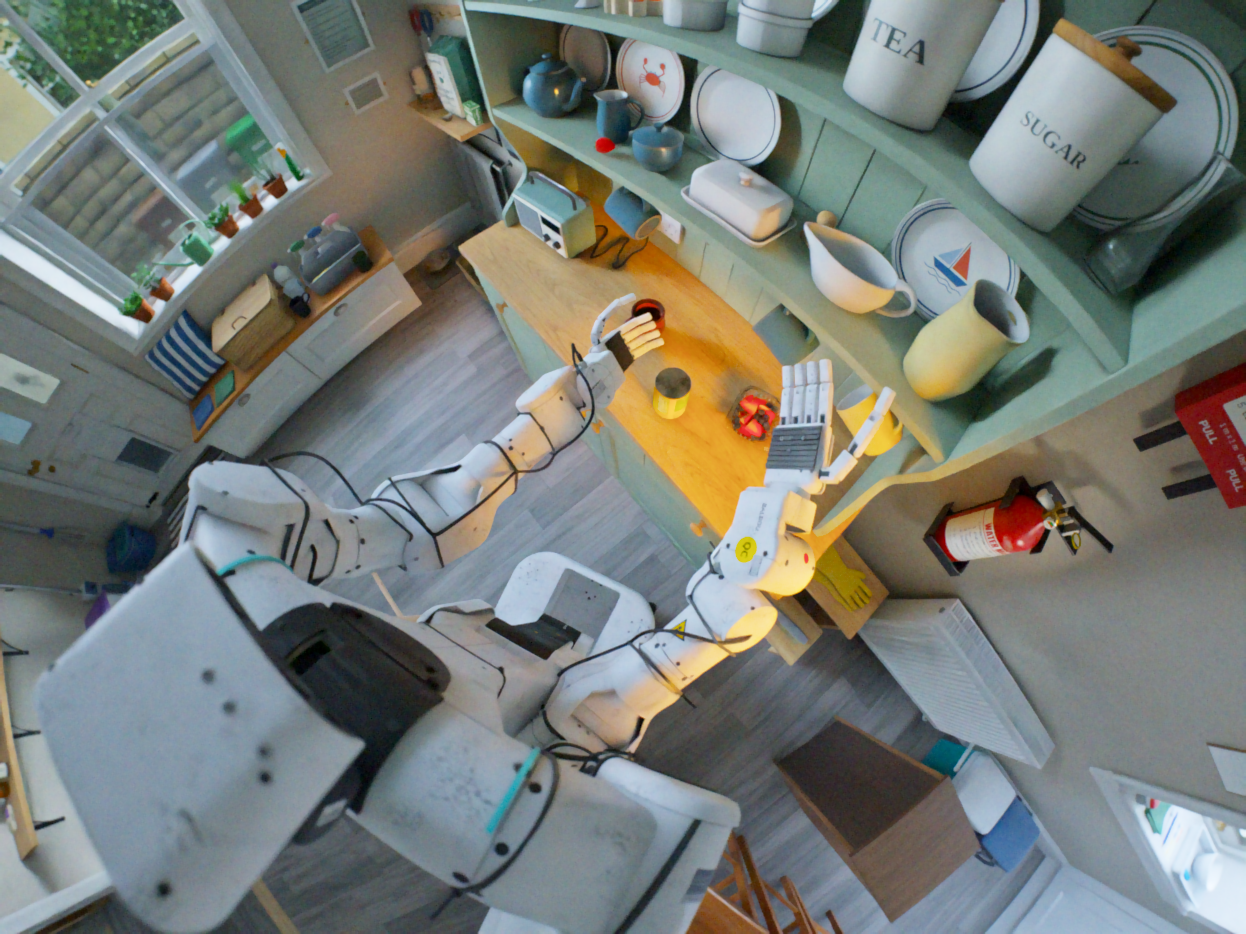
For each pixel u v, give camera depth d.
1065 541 0.458
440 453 1.814
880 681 1.474
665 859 0.167
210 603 0.096
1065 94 0.123
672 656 0.439
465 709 0.211
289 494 0.301
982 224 0.236
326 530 0.358
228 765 0.066
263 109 0.961
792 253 0.551
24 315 0.548
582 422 0.665
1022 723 0.747
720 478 0.859
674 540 1.529
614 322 0.979
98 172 0.586
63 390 0.836
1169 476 0.285
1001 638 0.820
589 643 0.973
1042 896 0.833
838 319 0.513
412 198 1.824
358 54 0.980
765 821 1.299
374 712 0.164
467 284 2.124
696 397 0.916
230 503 0.226
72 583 1.054
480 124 1.145
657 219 0.726
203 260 1.149
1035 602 0.652
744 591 0.449
